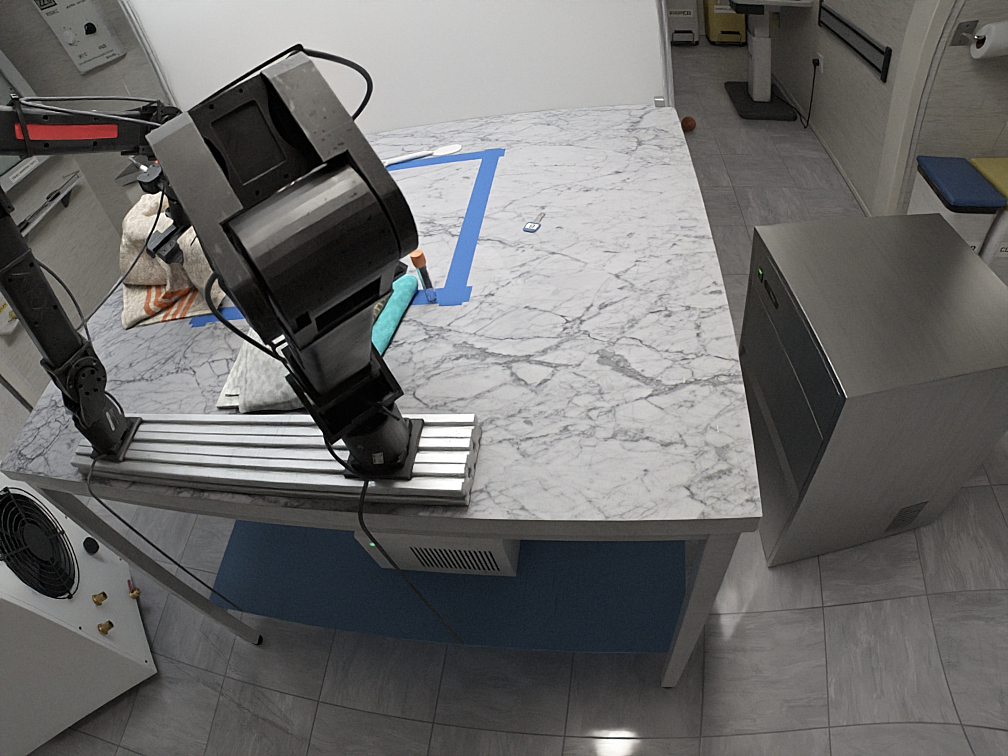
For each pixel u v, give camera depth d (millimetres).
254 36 1014
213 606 1229
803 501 1034
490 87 1084
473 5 948
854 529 1173
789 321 1000
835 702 1027
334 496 582
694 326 654
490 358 681
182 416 676
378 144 1147
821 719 1012
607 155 943
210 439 640
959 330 821
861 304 908
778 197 2243
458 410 639
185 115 223
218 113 236
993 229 1387
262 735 1219
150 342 854
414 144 1109
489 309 737
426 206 933
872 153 1905
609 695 1179
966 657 1000
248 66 1071
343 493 579
